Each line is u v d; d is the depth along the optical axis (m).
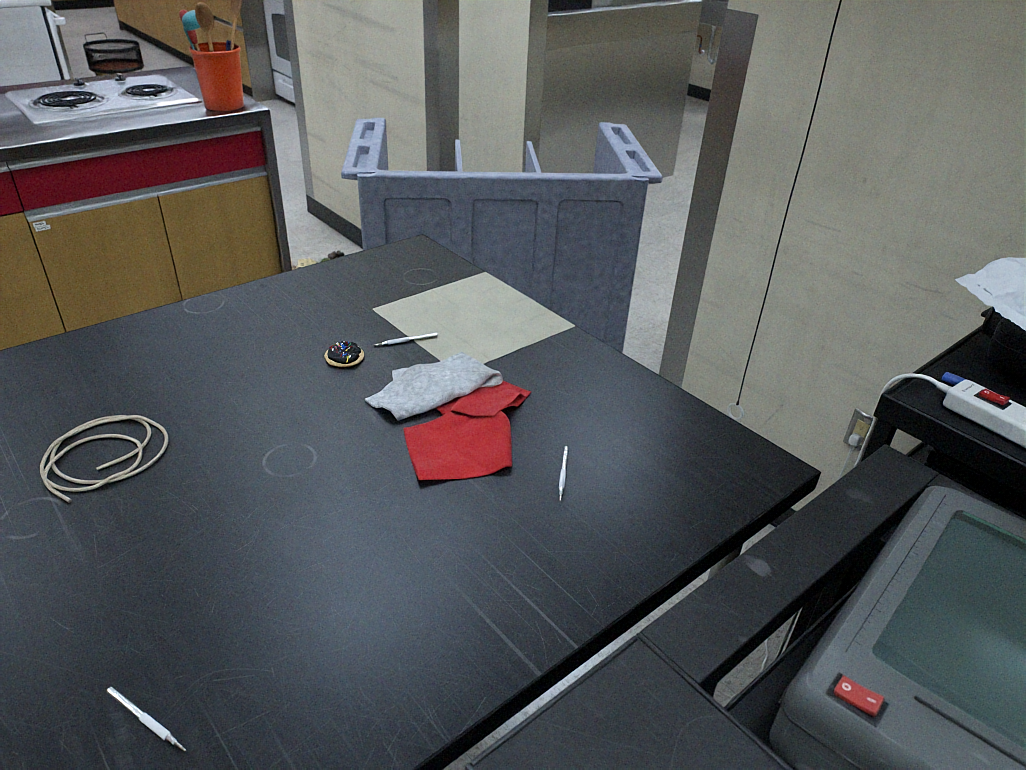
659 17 4.234
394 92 3.155
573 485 1.130
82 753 0.767
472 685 0.850
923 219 1.699
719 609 0.824
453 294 1.602
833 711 0.661
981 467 1.047
